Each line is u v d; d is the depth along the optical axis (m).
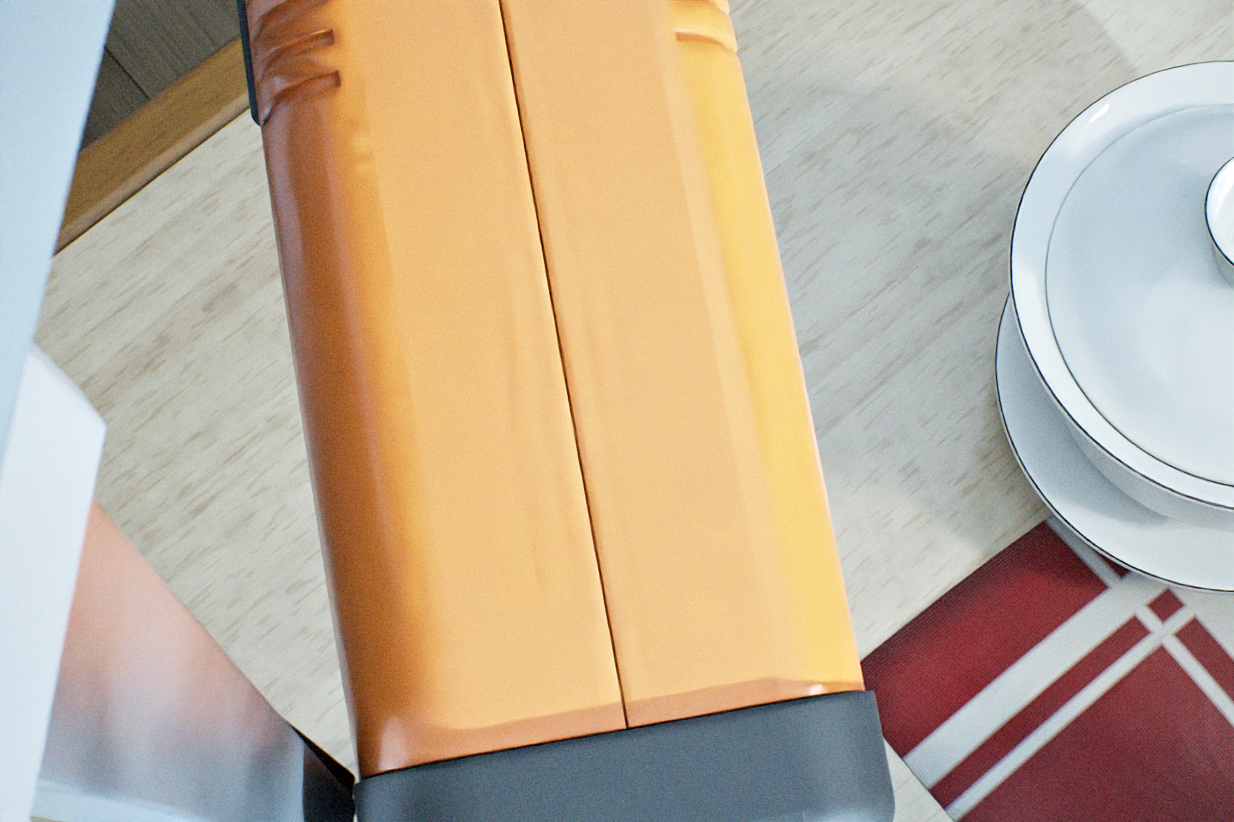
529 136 0.148
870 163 0.515
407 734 0.139
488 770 0.138
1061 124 0.516
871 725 0.144
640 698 0.140
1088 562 0.471
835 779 0.141
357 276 0.145
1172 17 0.526
